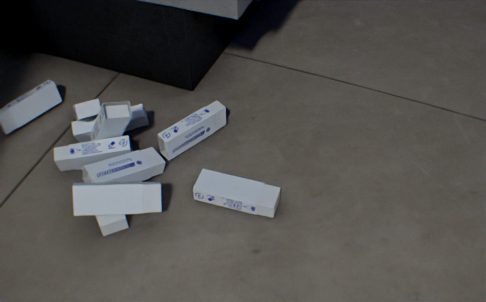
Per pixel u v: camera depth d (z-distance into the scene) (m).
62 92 0.536
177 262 0.389
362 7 0.655
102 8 0.499
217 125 0.485
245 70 0.557
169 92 0.532
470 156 0.464
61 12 0.527
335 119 0.501
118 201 0.391
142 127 0.495
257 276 0.380
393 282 0.374
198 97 0.526
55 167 0.459
